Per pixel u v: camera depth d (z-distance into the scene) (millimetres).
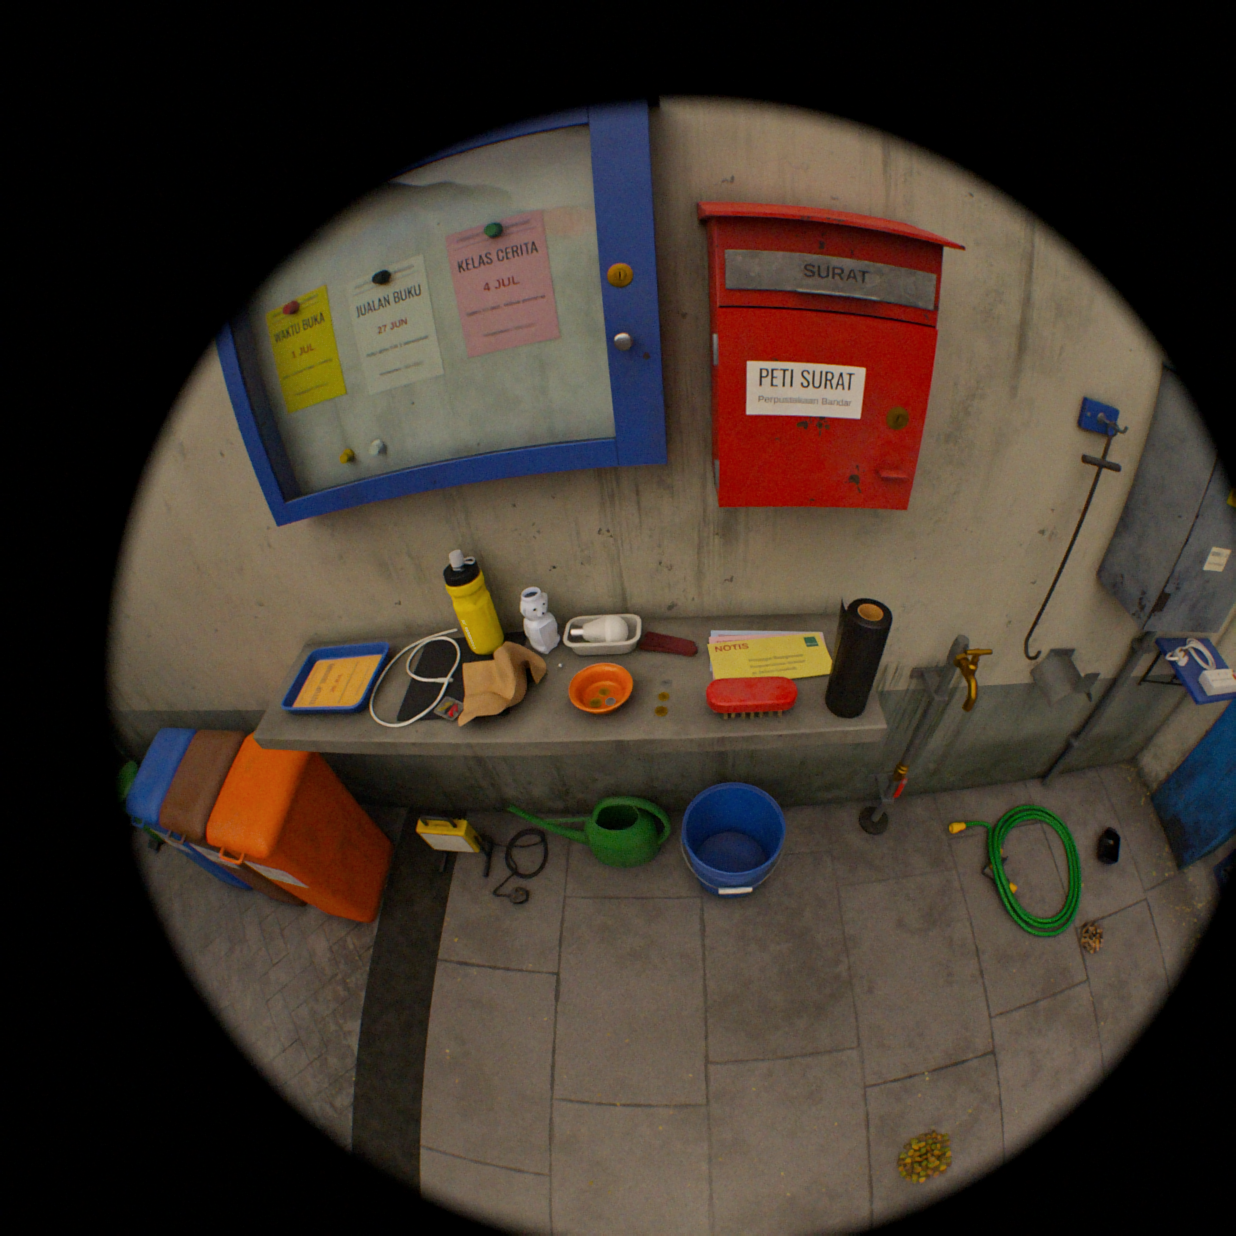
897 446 592
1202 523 551
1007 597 965
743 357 516
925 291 432
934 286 425
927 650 1083
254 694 1157
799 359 515
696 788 1482
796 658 905
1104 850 1308
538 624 894
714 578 941
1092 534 826
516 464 673
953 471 763
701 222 488
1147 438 632
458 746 818
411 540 848
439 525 831
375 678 899
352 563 872
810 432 586
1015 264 468
